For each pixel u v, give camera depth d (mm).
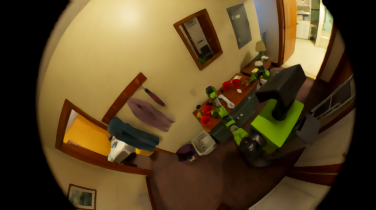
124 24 439
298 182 366
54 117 303
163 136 1235
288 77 193
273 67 1850
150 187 1493
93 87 520
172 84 922
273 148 325
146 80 769
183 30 665
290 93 192
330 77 639
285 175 675
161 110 1011
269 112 380
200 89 1133
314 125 188
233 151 1326
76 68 362
